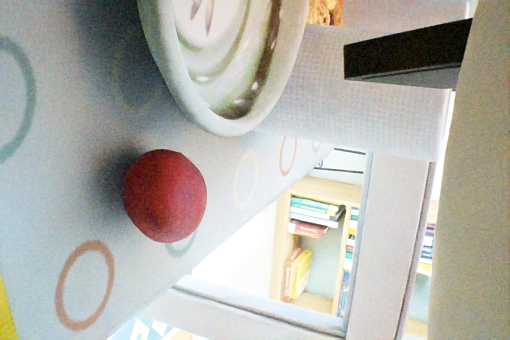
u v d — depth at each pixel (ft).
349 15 0.935
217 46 0.511
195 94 0.392
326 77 0.584
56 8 0.343
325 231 9.765
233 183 0.684
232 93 0.518
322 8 0.794
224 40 0.522
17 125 0.333
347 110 0.584
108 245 0.455
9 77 0.318
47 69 0.348
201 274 7.341
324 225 9.853
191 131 0.557
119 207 0.461
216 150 0.620
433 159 0.592
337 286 9.712
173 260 0.572
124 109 0.442
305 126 0.623
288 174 0.887
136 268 0.505
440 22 0.873
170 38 0.347
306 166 0.977
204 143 0.589
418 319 10.215
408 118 0.557
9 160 0.332
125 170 0.460
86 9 0.371
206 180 0.611
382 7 0.915
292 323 2.953
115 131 0.436
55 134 0.369
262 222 9.259
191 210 0.415
